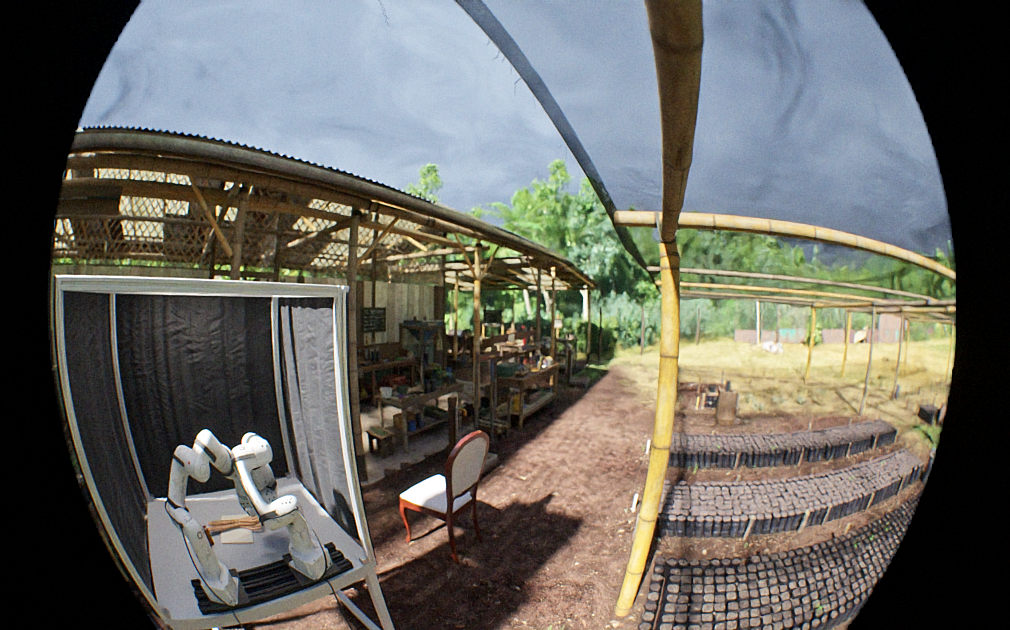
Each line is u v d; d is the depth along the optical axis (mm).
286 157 1869
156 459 546
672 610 1014
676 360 1307
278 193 4527
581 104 613
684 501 2145
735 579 1025
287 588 526
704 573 1215
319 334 991
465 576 1717
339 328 838
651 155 794
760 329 13751
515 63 475
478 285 4798
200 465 463
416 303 7305
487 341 12445
